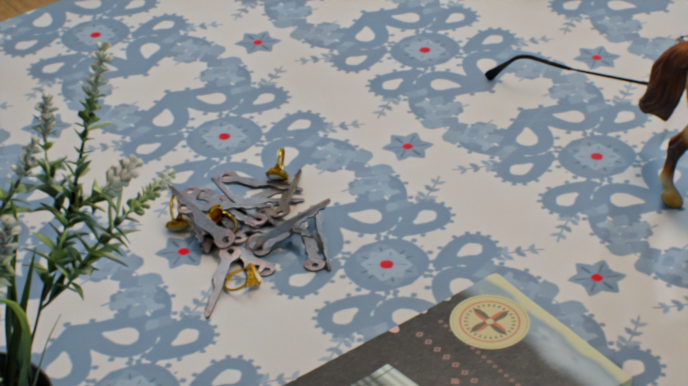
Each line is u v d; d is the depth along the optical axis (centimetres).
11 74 109.3
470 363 80.0
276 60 109.9
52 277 68.4
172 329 86.0
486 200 95.2
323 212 94.7
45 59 110.9
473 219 93.7
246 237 91.6
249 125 103.0
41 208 68.9
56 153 100.9
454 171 97.9
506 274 89.2
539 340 81.3
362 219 94.0
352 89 106.4
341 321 86.2
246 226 93.0
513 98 104.8
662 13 113.9
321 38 112.3
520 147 99.9
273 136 101.8
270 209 94.4
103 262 91.2
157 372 83.1
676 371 82.0
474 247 91.4
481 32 112.3
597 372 79.2
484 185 96.5
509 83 106.4
